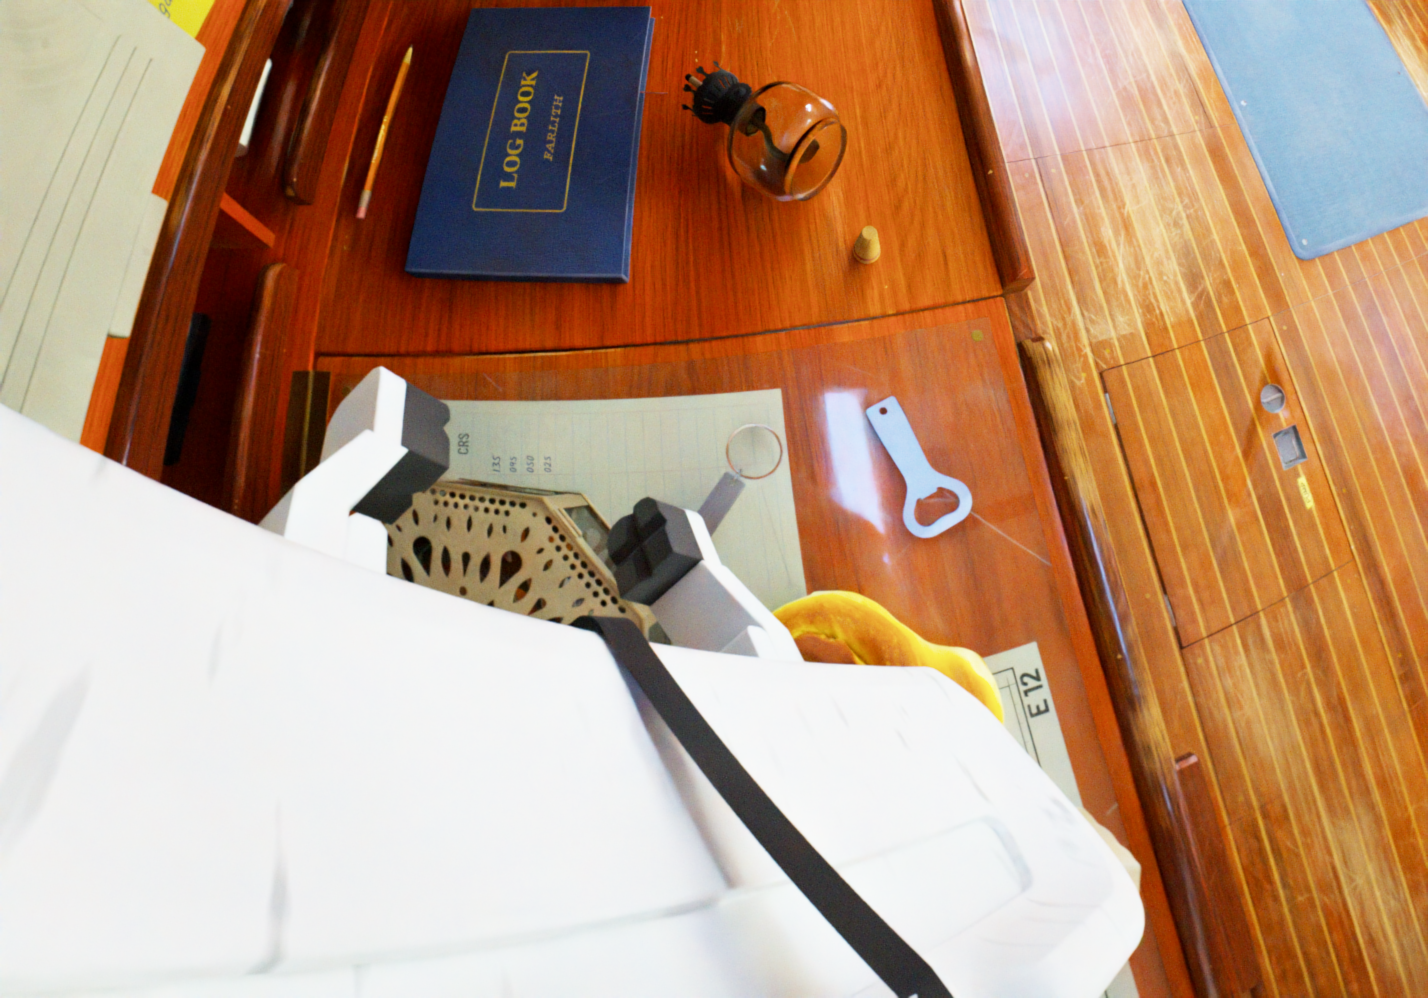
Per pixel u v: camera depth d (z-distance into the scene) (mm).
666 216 423
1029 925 54
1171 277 1333
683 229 421
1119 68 1645
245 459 229
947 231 463
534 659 52
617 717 54
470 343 336
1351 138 1655
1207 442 1126
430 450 75
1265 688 837
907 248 450
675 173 443
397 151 392
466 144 397
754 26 532
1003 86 1544
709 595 105
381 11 452
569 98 439
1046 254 1316
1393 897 582
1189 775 270
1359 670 862
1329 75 1777
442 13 468
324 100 379
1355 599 951
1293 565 989
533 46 456
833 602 280
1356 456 1139
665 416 345
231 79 230
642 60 472
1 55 108
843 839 57
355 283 331
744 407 361
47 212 117
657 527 112
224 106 223
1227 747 766
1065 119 1524
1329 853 641
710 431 347
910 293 430
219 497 223
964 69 521
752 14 539
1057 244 1334
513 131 413
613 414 337
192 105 209
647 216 420
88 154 137
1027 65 1594
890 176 480
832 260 433
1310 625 916
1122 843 231
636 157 441
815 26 545
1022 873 69
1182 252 1373
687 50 505
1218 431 1143
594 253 380
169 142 192
